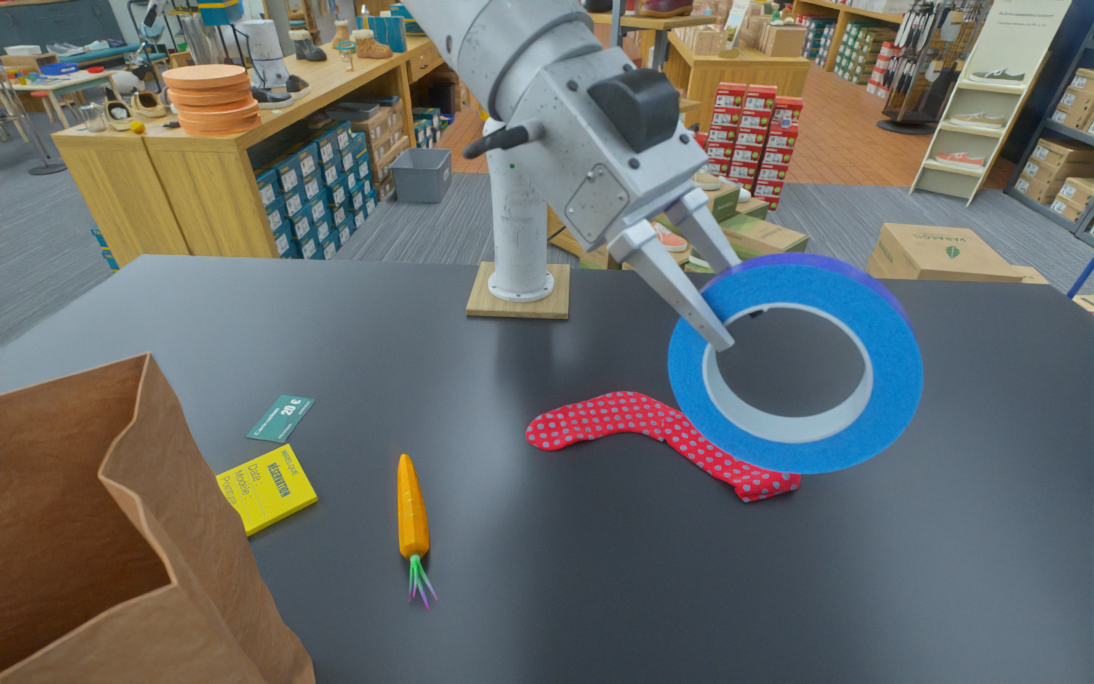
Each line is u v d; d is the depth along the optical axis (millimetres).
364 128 3361
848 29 7144
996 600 530
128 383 285
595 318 942
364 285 1040
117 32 8085
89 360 850
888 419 260
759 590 539
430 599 533
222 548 309
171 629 183
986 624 511
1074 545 579
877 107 5820
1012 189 3664
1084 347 868
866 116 5502
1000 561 564
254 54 2769
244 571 336
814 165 4243
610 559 567
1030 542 582
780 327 918
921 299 990
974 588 540
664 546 580
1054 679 472
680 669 480
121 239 2373
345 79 3024
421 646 497
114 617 169
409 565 563
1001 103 3339
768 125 3519
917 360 244
